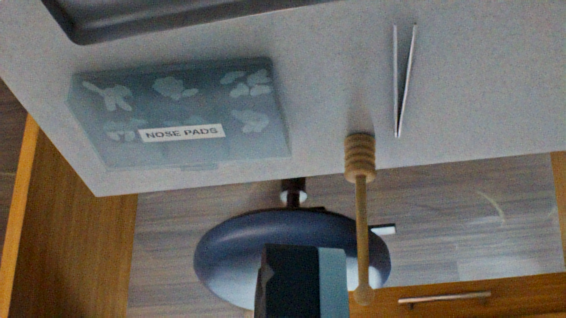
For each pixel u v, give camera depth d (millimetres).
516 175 2469
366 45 521
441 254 2885
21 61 539
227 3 482
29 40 522
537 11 492
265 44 523
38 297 1755
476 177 2482
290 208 1751
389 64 536
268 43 522
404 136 600
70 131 603
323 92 561
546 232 2749
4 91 2186
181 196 2604
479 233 2760
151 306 3294
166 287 3146
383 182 2514
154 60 537
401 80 548
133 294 3206
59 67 544
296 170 639
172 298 3226
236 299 1932
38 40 522
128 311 3342
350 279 1831
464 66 535
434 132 595
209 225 2749
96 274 2032
